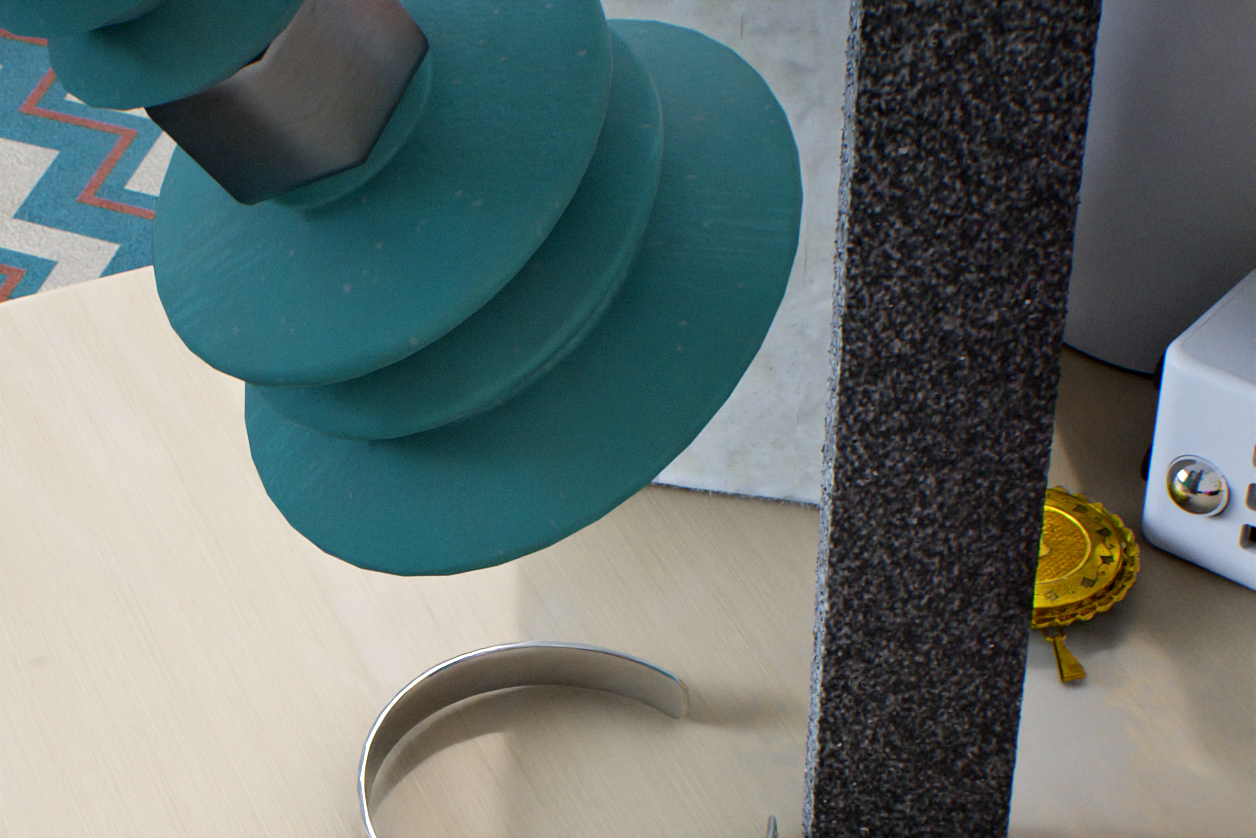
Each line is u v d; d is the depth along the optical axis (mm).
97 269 2047
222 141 162
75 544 512
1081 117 369
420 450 173
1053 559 484
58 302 557
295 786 471
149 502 518
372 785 467
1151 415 518
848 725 430
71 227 2080
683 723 475
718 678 481
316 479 179
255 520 513
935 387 394
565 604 495
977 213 378
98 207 2094
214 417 532
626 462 168
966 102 369
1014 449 400
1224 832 453
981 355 391
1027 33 363
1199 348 474
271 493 183
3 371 545
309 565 505
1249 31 486
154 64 156
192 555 508
